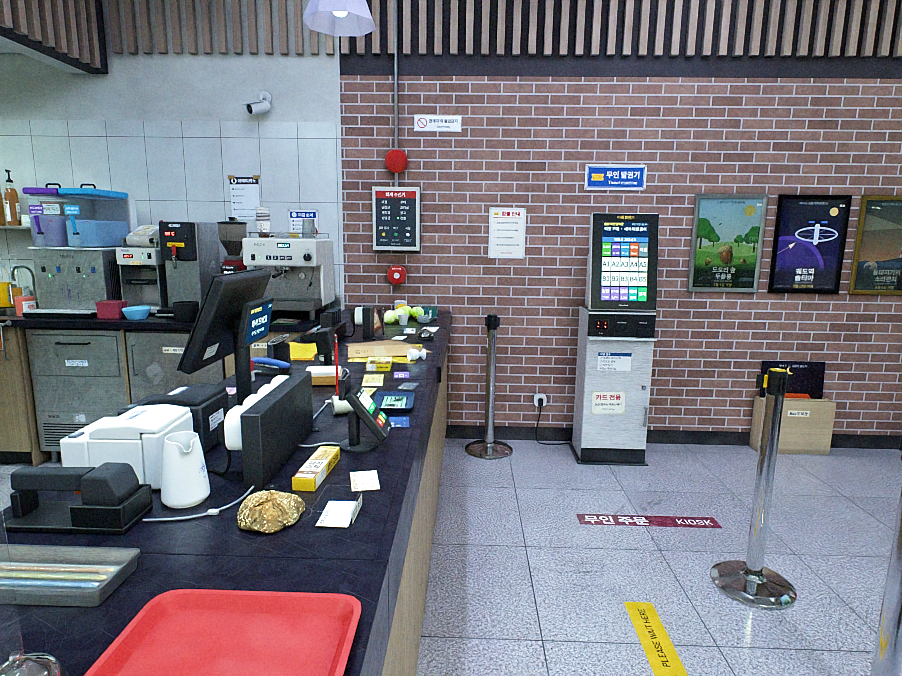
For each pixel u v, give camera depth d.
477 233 3.677
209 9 3.470
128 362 3.220
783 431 3.716
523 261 3.701
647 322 3.366
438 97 3.534
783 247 3.627
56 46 3.107
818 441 3.721
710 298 3.706
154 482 1.090
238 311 1.592
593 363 3.417
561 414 3.880
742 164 3.549
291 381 1.326
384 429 1.307
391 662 1.096
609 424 3.483
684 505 2.996
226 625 0.720
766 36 3.408
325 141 3.603
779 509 2.966
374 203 3.590
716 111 3.498
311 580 0.821
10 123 3.645
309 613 0.744
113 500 0.938
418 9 3.447
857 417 3.818
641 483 3.257
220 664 0.655
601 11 3.416
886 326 3.702
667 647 1.952
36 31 2.925
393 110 3.557
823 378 3.766
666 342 3.767
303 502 1.033
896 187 3.545
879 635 1.557
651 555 2.519
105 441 1.076
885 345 3.725
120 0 3.491
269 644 0.688
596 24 3.394
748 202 3.583
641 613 2.127
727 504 3.014
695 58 3.447
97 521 0.932
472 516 2.846
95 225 3.263
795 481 3.313
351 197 3.661
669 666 1.865
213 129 3.612
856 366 3.756
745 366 3.780
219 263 3.648
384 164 3.618
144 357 3.212
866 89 3.448
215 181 3.670
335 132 3.592
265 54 3.521
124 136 3.637
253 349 3.171
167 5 3.487
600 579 2.336
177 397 1.256
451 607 2.147
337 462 1.247
